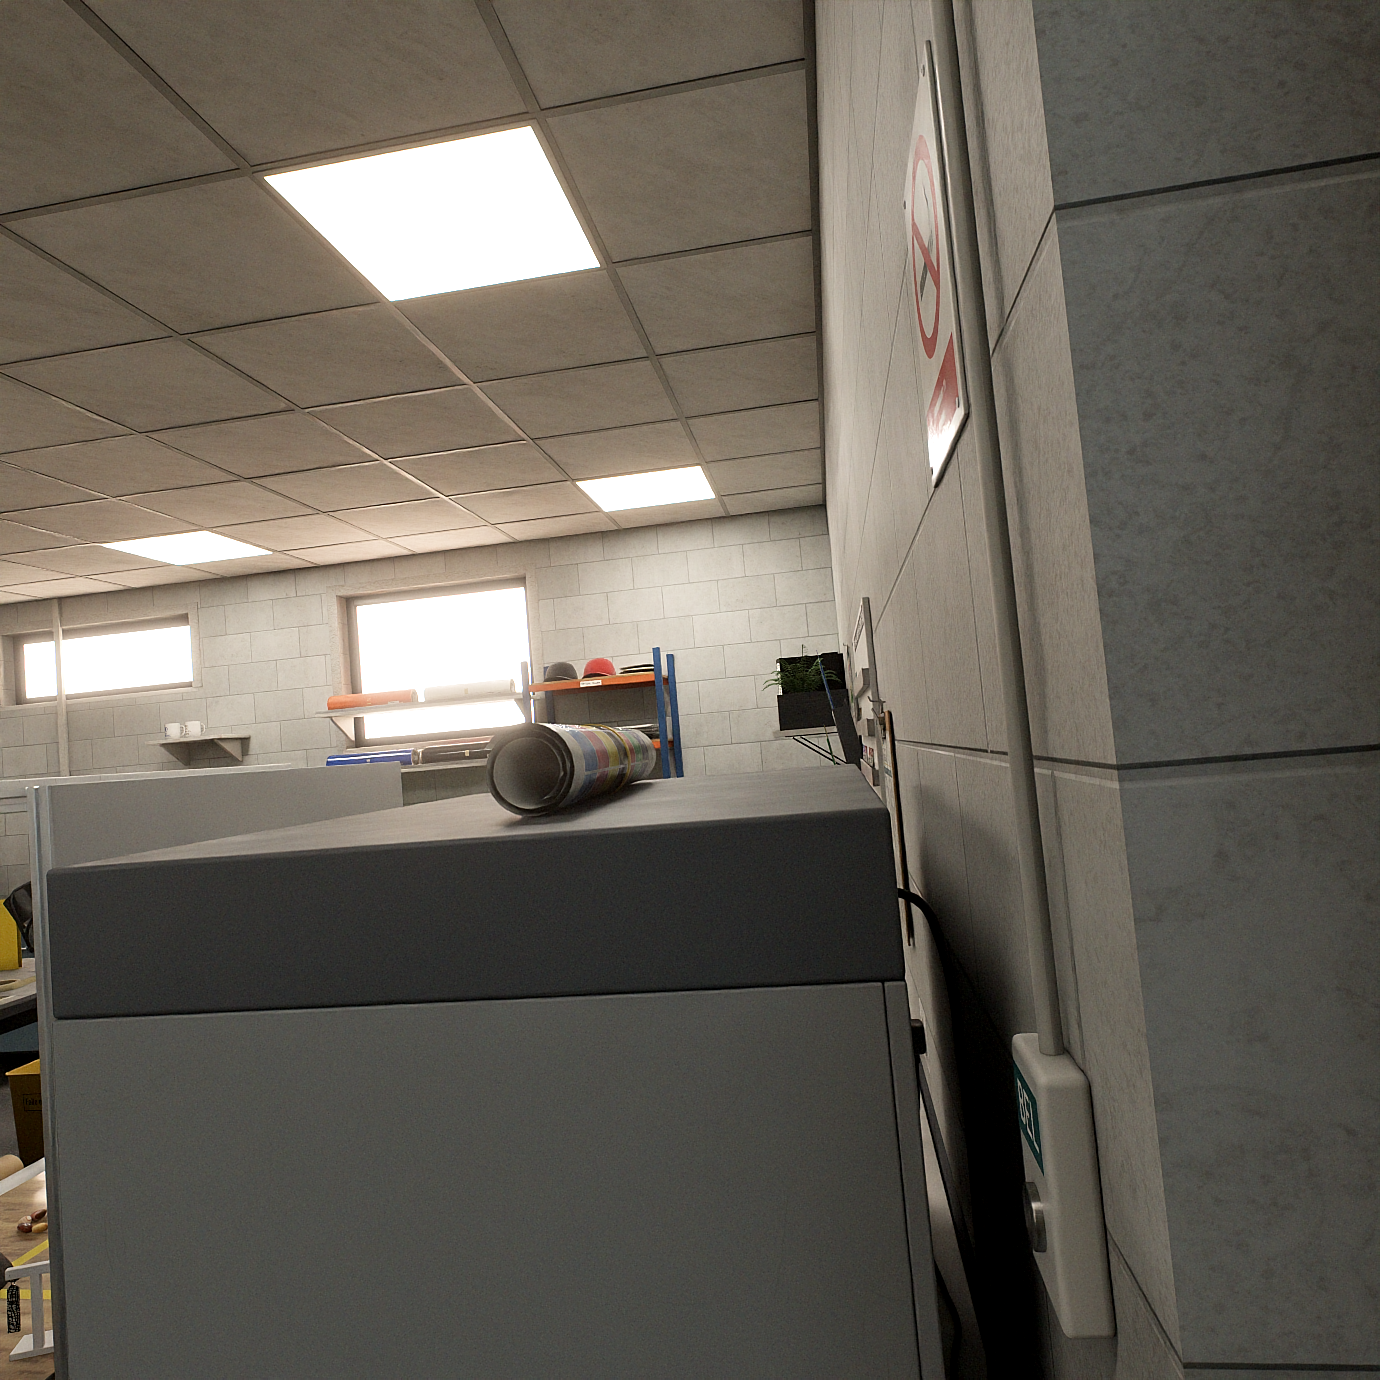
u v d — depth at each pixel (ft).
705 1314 1.647
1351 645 0.946
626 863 1.701
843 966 1.634
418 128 6.029
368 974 1.768
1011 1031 1.816
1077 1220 1.208
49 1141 3.746
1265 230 0.975
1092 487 0.991
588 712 17.424
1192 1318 0.944
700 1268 1.651
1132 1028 1.008
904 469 2.811
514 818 2.203
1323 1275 0.927
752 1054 1.652
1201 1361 0.941
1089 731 1.066
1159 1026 0.960
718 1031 1.663
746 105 6.076
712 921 1.673
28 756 19.201
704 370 10.343
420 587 18.216
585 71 5.653
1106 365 0.994
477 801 3.341
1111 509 0.987
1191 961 0.957
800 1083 1.638
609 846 1.707
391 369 9.622
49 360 8.749
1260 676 0.958
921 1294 1.592
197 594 18.760
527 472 13.491
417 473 13.104
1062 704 1.178
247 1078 1.797
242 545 16.136
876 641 5.138
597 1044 1.695
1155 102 0.997
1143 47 1.001
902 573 3.199
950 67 1.375
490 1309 1.706
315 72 5.471
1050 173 1.012
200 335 8.517
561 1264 1.689
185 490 12.966
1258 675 0.959
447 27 5.223
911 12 1.856
